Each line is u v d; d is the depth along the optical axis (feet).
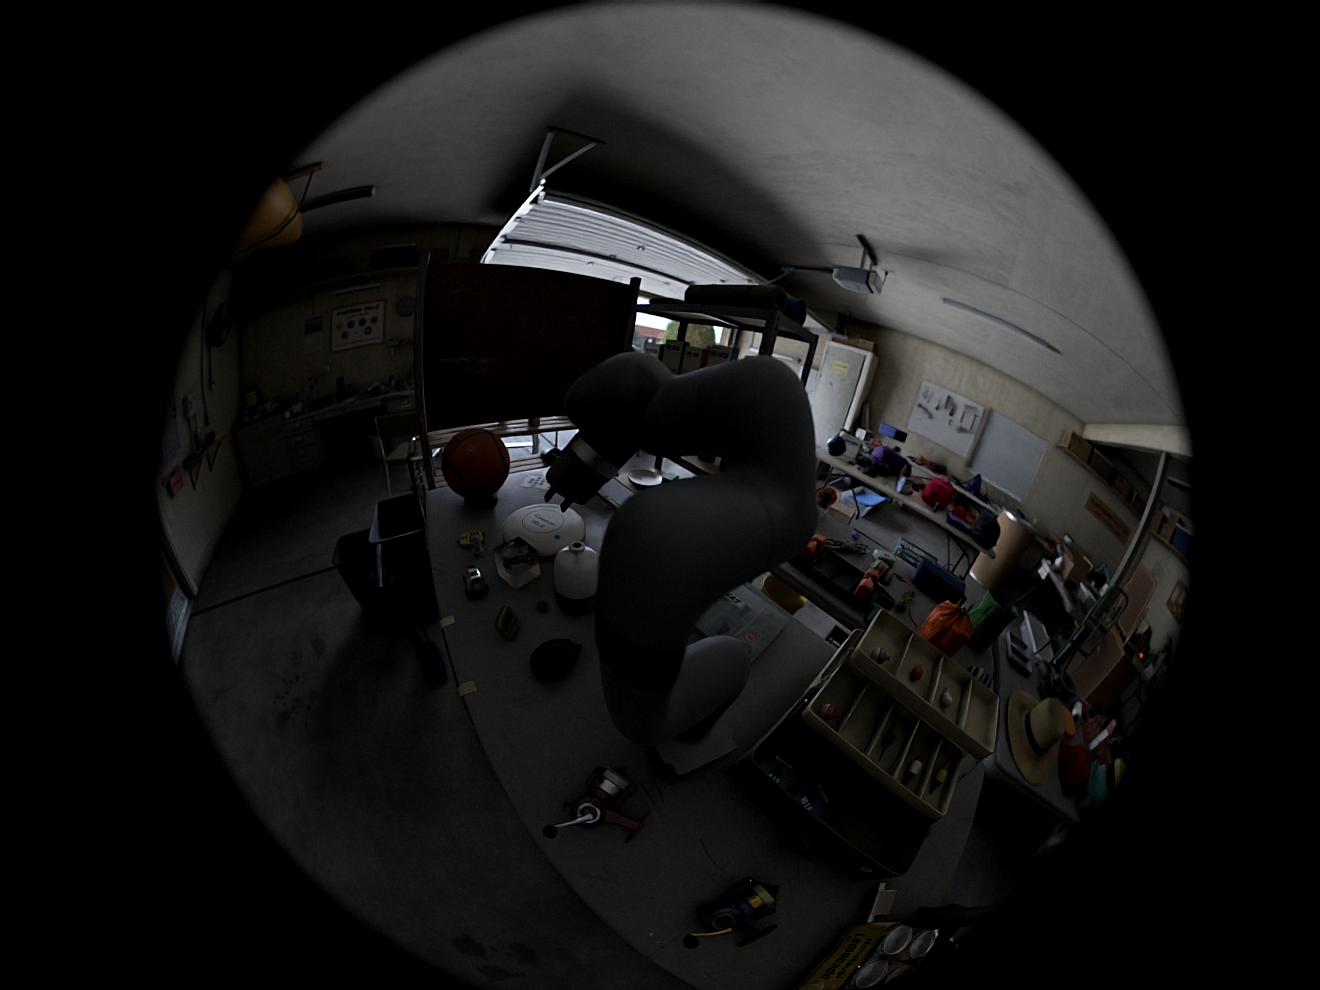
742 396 0.617
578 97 1.573
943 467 12.481
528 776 1.073
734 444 0.675
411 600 3.792
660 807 1.078
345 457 7.605
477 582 1.944
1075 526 6.487
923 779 0.844
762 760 1.289
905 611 2.667
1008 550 6.916
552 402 3.833
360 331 6.100
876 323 12.846
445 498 2.963
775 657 2.048
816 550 3.198
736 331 18.538
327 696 2.006
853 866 0.640
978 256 2.943
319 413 5.195
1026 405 7.937
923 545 9.799
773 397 0.599
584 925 1.019
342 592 3.546
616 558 0.511
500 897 1.047
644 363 0.834
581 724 1.412
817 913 0.480
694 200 5.715
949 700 1.007
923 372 11.996
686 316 5.130
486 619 1.849
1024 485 8.992
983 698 1.014
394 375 8.036
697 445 0.802
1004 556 7.065
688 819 1.033
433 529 2.482
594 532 3.002
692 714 0.828
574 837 0.856
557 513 2.910
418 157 1.799
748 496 0.581
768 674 1.910
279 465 4.726
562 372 3.699
